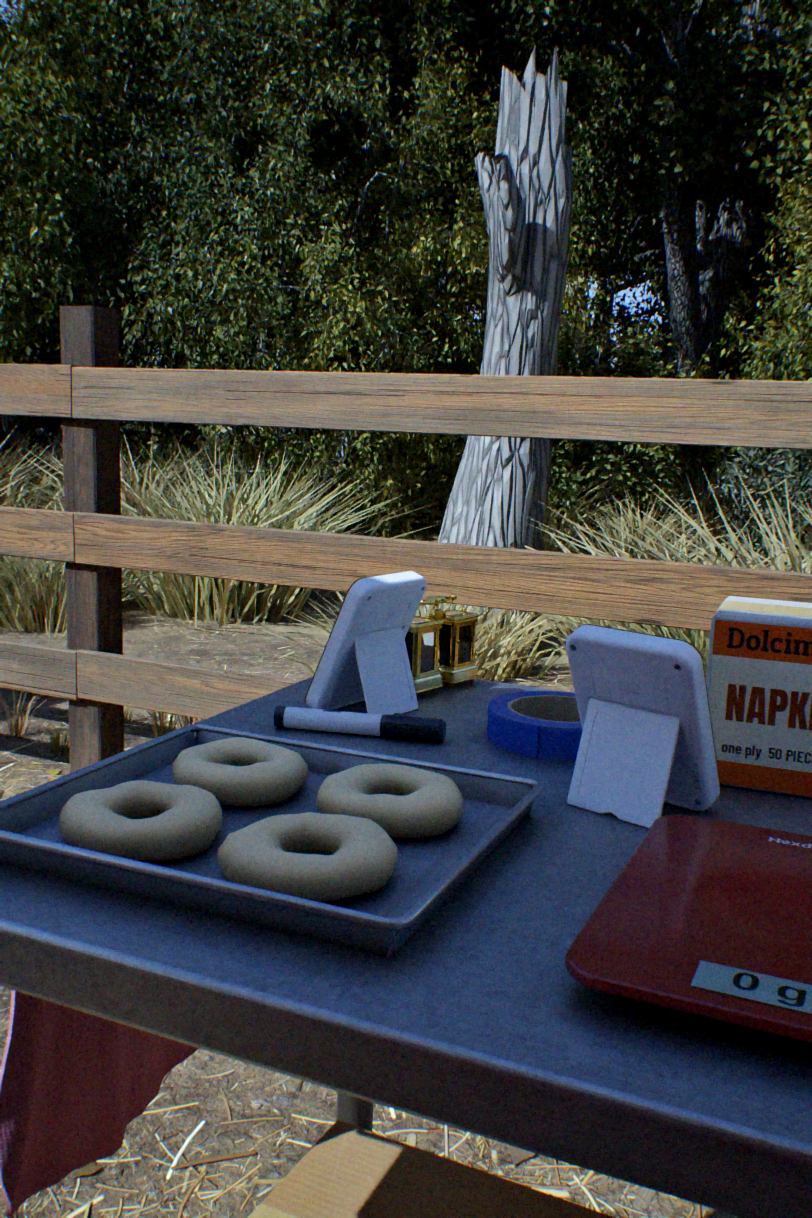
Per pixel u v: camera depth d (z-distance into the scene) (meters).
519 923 0.544
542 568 2.415
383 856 0.560
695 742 0.679
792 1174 0.383
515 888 0.585
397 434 7.778
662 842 0.609
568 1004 0.470
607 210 15.049
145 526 2.837
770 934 0.502
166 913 0.541
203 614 5.966
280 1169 1.630
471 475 5.251
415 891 0.567
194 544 2.783
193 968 0.489
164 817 0.595
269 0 7.629
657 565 2.311
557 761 0.807
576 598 2.395
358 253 8.592
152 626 5.663
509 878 0.597
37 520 2.982
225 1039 0.478
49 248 8.072
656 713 0.689
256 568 2.719
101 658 2.959
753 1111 0.401
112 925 0.526
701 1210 1.576
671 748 0.678
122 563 2.887
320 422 2.587
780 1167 0.384
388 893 0.564
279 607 6.173
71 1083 0.864
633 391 2.281
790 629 0.731
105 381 2.824
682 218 10.137
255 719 0.889
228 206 7.416
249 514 6.080
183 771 0.687
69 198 8.424
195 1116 1.745
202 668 2.832
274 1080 1.846
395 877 0.584
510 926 0.540
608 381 2.299
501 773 0.707
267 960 0.498
